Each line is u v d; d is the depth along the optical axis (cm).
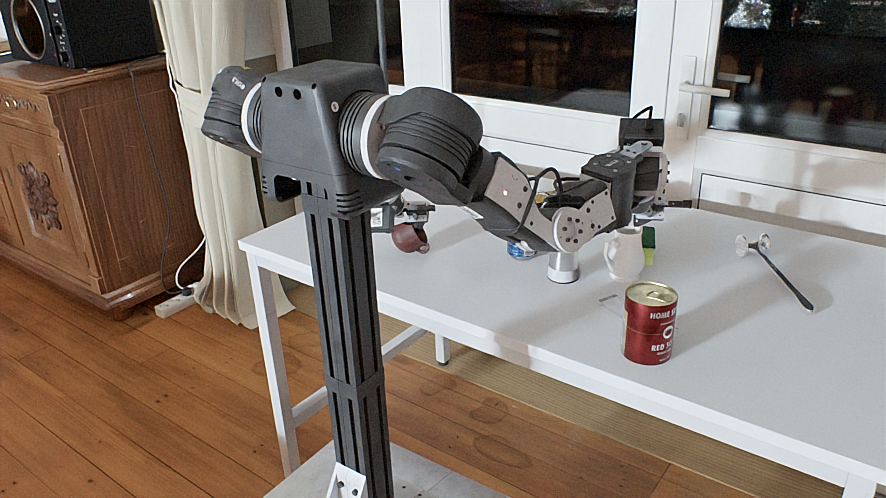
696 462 195.3
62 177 256.1
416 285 140.5
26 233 297.7
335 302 95.0
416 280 142.4
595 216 92.0
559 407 219.5
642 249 137.2
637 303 109.7
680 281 138.1
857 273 138.3
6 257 313.8
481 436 209.4
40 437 215.3
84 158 250.7
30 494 193.4
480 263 148.3
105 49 248.5
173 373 244.2
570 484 190.4
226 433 214.5
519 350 121.6
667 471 193.4
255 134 89.1
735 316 125.6
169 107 272.7
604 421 212.6
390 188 88.2
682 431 207.2
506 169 82.9
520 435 209.1
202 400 229.8
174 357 253.3
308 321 272.8
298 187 94.6
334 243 91.9
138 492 193.1
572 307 130.6
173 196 283.1
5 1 255.3
